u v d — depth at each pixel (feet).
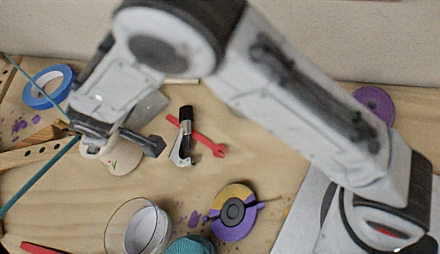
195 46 0.523
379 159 0.807
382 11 1.804
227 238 1.725
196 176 2.034
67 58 2.801
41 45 2.675
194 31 0.512
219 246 1.763
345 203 1.247
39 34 2.531
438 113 2.220
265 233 1.792
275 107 0.671
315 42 2.120
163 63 0.547
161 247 1.720
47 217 1.914
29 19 2.373
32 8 2.250
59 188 2.033
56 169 2.121
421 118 2.204
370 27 1.927
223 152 2.131
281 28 2.049
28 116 2.419
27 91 2.484
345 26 1.950
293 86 0.642
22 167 2.142
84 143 1.362
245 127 2.246
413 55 2.092
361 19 1.881
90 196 1.989
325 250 1.210
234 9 0.606
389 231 0.940
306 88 0.703
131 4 0.507
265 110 0.691
